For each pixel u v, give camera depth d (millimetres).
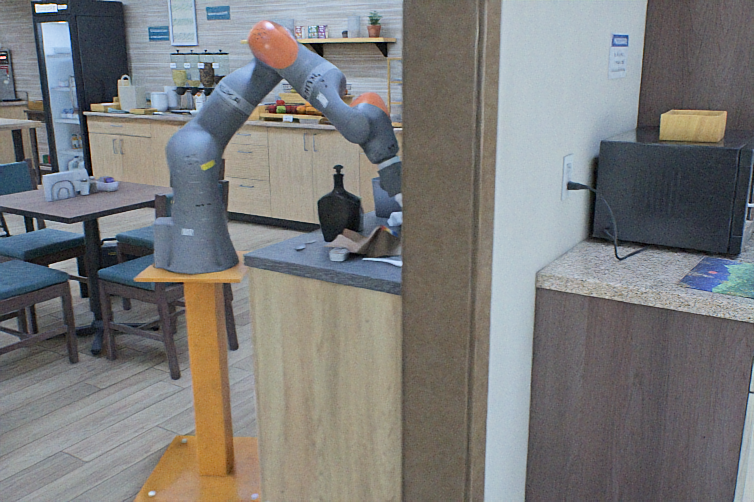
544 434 1924
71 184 3649
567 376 1851
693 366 1678
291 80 2202
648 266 1866
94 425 2954
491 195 1490
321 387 2016
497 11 1394
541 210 1805
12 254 3829
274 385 2113
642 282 1738
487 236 1501
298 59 2174
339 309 1919
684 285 1707
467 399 1567
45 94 7440
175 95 7089
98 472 2622
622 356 1762
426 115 1461
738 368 1627
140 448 2780
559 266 1871
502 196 1581
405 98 1484
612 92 2199
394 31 5934
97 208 3404
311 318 1978
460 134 1431
